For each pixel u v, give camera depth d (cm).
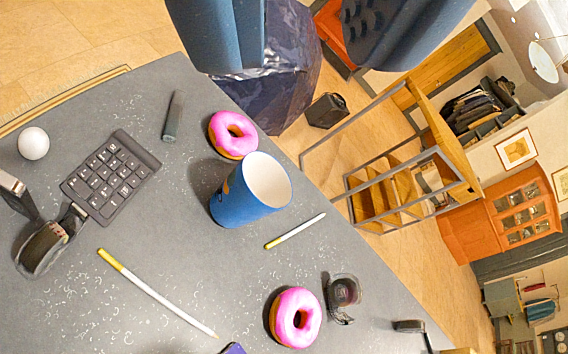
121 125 37.0
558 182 218.7
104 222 29.1
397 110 477.4
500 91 310.8
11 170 24.8
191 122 45.4
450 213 325.7
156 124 40.9
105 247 28.4
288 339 32.6
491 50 329.2
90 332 22.9
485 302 353.9
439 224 334.3
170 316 29.0
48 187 27.1
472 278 371.2
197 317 30.8
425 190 351.7
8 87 91.0
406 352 51.1
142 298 28.2
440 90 425.8
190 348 28.2
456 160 107.0
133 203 33.1
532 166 233.6
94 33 134.5
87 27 133.2
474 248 306.4
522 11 186.7
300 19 144.5
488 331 342.2
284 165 54.8
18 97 92.8
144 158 35.0
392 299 56.8
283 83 145.4
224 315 32.9
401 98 481.5
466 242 309.2
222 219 37.0
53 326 20.8
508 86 305.7
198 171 41.6
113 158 32.7
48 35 114.3
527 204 226.7
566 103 172.7
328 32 374.9
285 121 175.5
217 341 30.5
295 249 45.9
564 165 204.9
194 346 28.6
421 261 248.4
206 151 44.5
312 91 183.2
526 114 219.8
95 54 128.8
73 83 113.6
